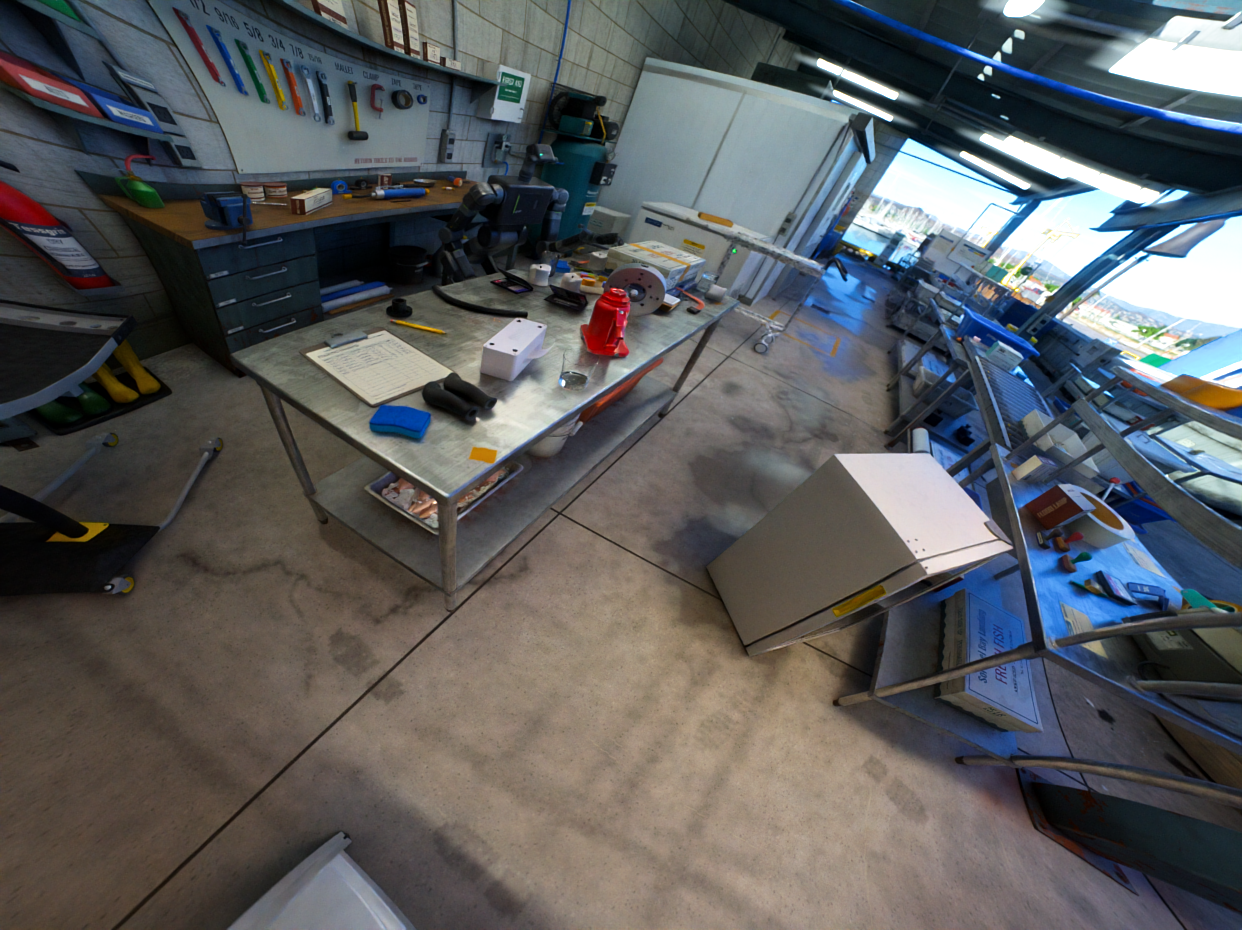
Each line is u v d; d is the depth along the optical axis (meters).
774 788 1.183
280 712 1.025
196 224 1.371
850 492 1.132
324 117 1.762
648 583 1.683
